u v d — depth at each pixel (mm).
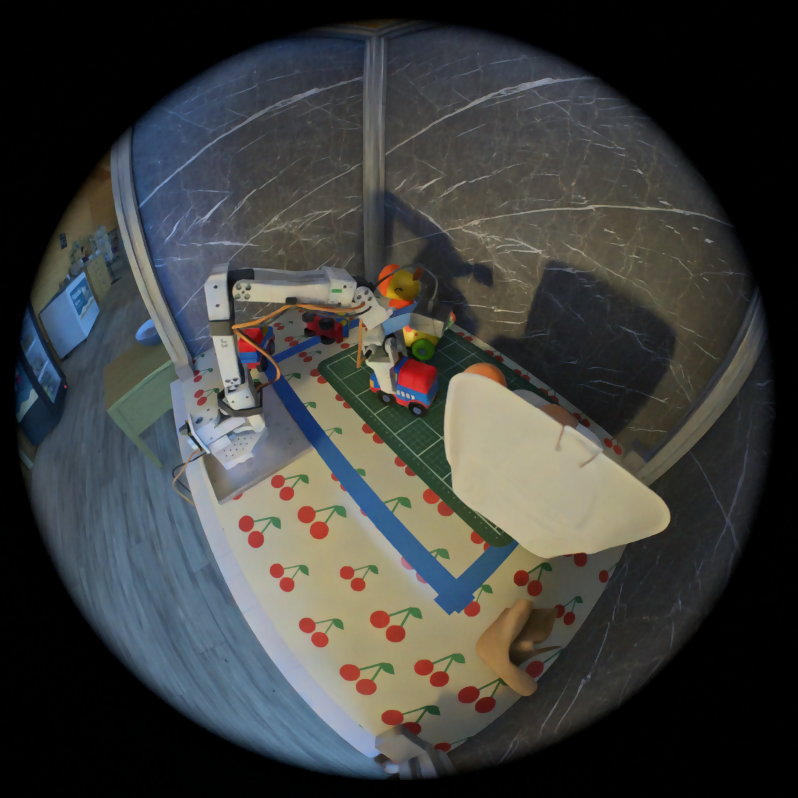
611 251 287
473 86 252
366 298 307
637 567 211
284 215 501
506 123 275
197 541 871
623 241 262
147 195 267
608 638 150
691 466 229
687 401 269
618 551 278
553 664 185
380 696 179
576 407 471
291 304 263
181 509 954
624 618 155
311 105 339
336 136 429
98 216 2906
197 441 333
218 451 358
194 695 383
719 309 174
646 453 351
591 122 176
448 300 618
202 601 702
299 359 542
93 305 2298
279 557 291
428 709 166
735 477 114
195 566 795
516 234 402
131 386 824
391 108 393
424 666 207
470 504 256
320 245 611
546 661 193
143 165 216
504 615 229
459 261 534
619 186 217
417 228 569
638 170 176
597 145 198
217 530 305
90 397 1379
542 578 272
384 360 387
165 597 664
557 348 453
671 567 146
